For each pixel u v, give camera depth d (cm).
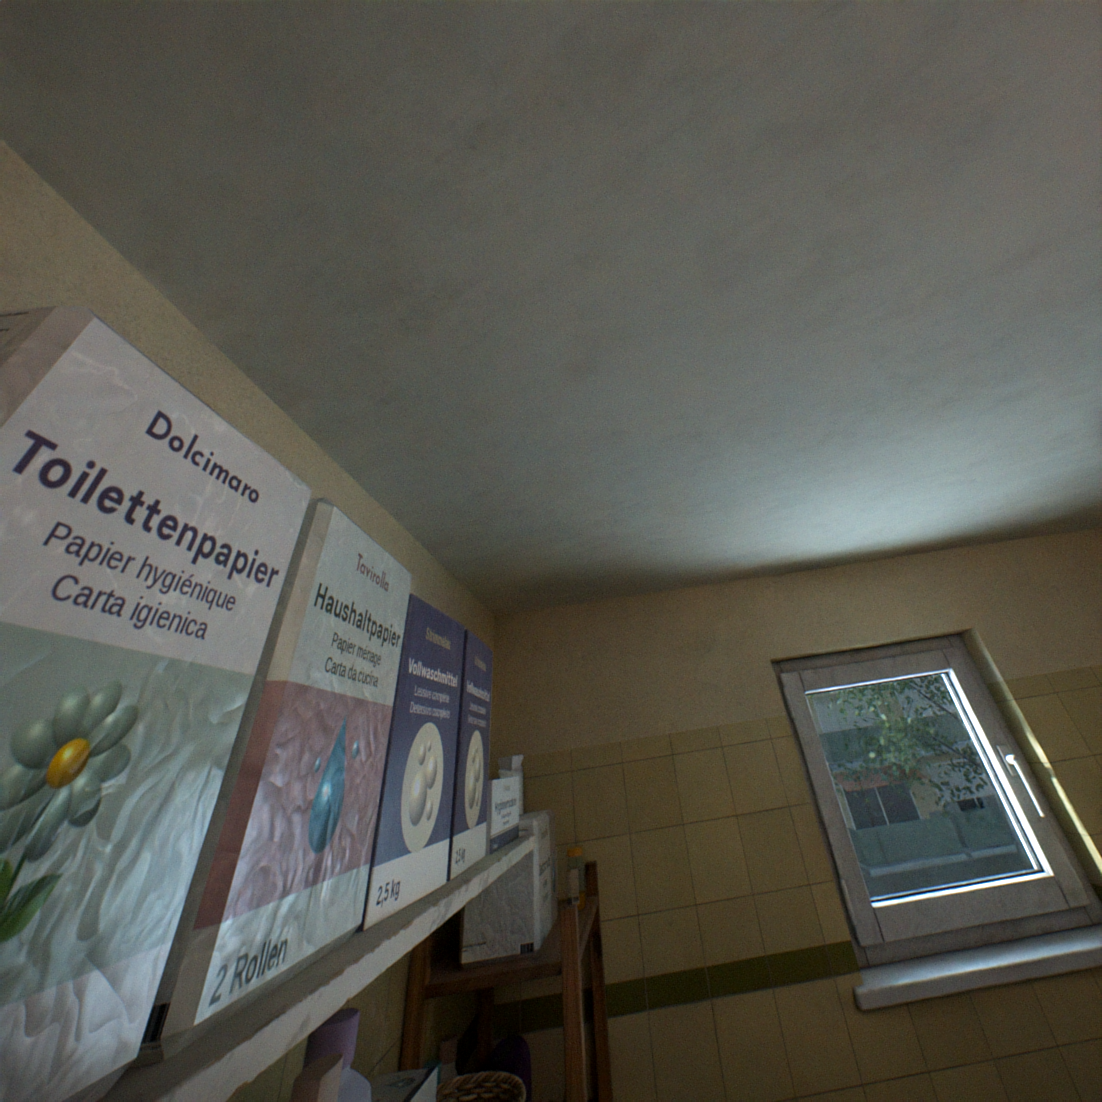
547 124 42.7
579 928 97.9
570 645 159.5
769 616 162.4
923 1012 108.9
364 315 56.9
